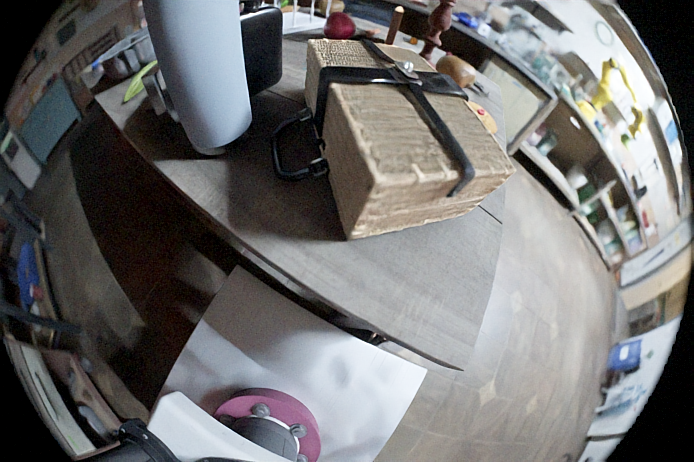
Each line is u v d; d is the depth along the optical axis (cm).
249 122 21.7
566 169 155.1
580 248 134.8
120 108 24.5
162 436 8.9
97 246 76.3
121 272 75.5
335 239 20.1
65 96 69.5
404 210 16.6
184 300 78.8
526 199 140.3
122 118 23.4
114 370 52.4
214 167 21.4
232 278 34.4
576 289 112.7
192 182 20.3
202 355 27.8
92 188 88.7
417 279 19.5
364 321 17.4
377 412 27.9
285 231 19.7
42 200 68.2
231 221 19.3
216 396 25.2
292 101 27.7
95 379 43.6
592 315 103.9
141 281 77.0
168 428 9.7
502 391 76.5
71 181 85.5
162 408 10.6
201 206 19.4
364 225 17.1
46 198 70.8
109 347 57.0
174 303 77.2
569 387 72.7
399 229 20.2
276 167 21.1
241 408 22.1
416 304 18.5
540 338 91.7
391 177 12.0
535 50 89.1
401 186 13.1
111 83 28.8
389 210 15.5
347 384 29.8
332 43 19.9
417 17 138.3
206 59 11.7
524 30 82.1
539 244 123.1
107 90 27.4
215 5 8.3
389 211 15.9
